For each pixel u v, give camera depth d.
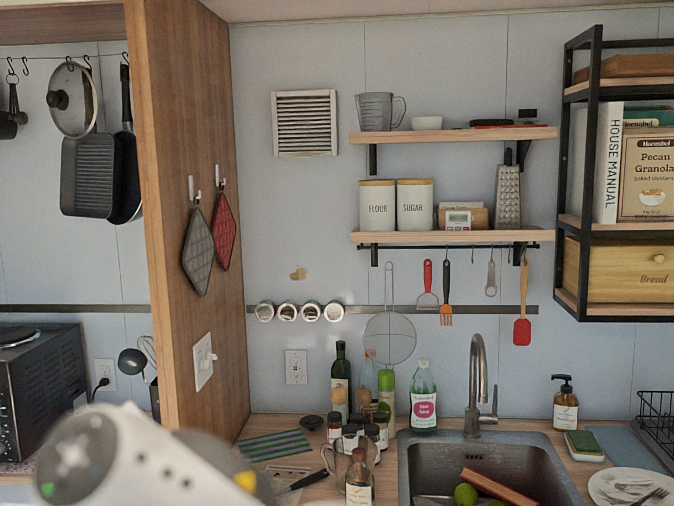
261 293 1.755
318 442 1.629
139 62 1.083
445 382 1.751
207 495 0.385
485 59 1.566
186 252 1.234
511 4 1.477
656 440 1.523
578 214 1.532
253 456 1.560
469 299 1.695
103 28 1.497
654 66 1.244
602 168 1.354
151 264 1.157
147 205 1.134
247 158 1.681
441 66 1.580
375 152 1.638
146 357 1.684
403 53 1.583
